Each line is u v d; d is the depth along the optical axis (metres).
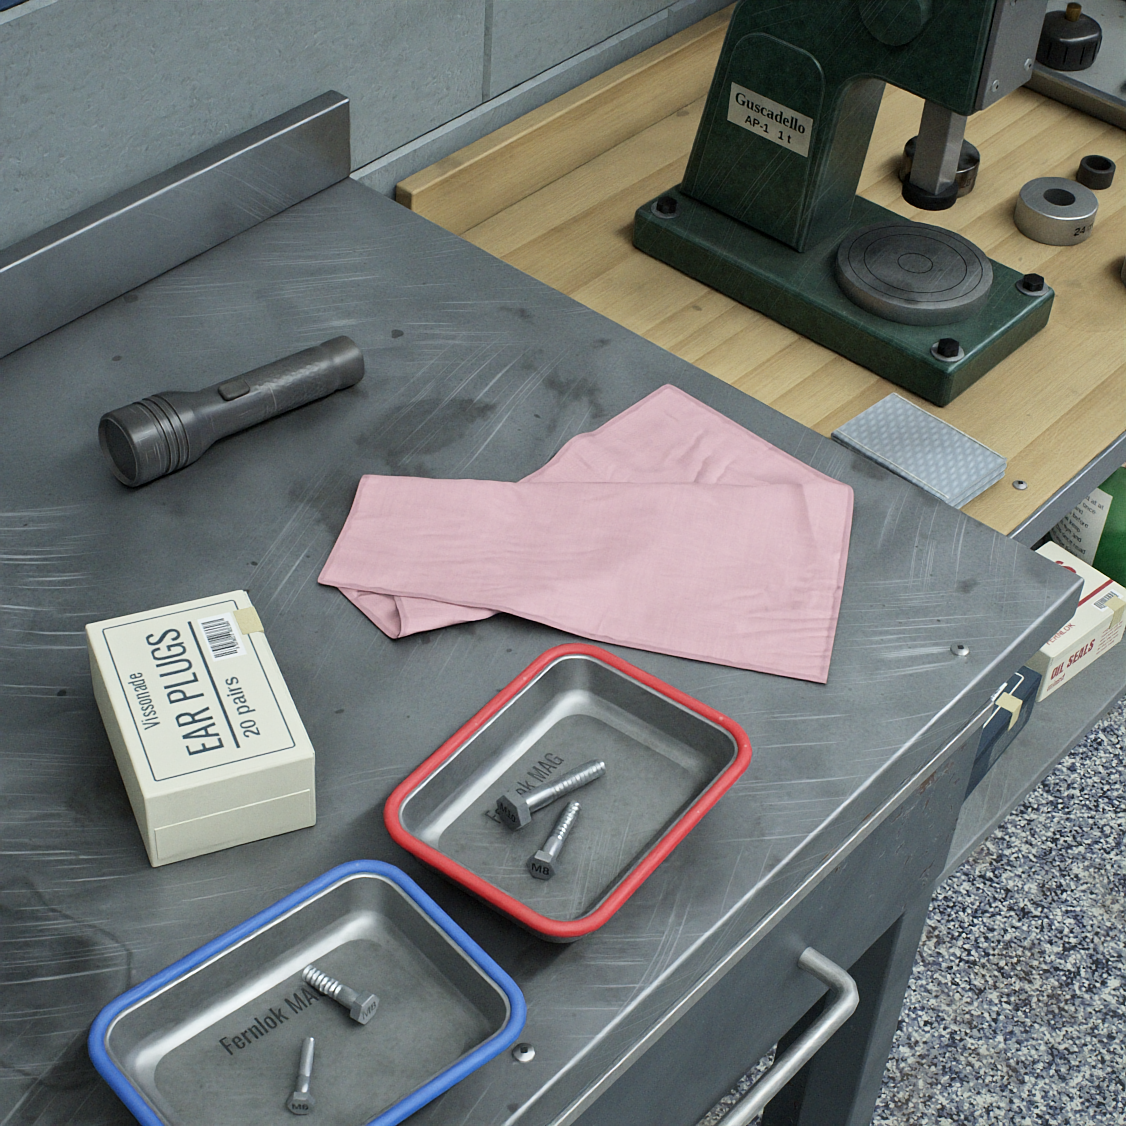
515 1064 0.923
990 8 1.315
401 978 0.939
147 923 0.968
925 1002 2.065
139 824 1.001
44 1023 0.925
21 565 1.141
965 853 1.825
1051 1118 1.975
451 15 1.482
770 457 1.243
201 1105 0.885
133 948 0.958
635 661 1.112
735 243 1.528
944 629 1.143
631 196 1.632
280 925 0.931
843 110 1.439
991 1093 1.992
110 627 1.037
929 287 1.473
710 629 1.131
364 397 1.266
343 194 1.429
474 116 1.560
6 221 1.254
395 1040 0.914
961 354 1.439
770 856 1.018
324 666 1.097
